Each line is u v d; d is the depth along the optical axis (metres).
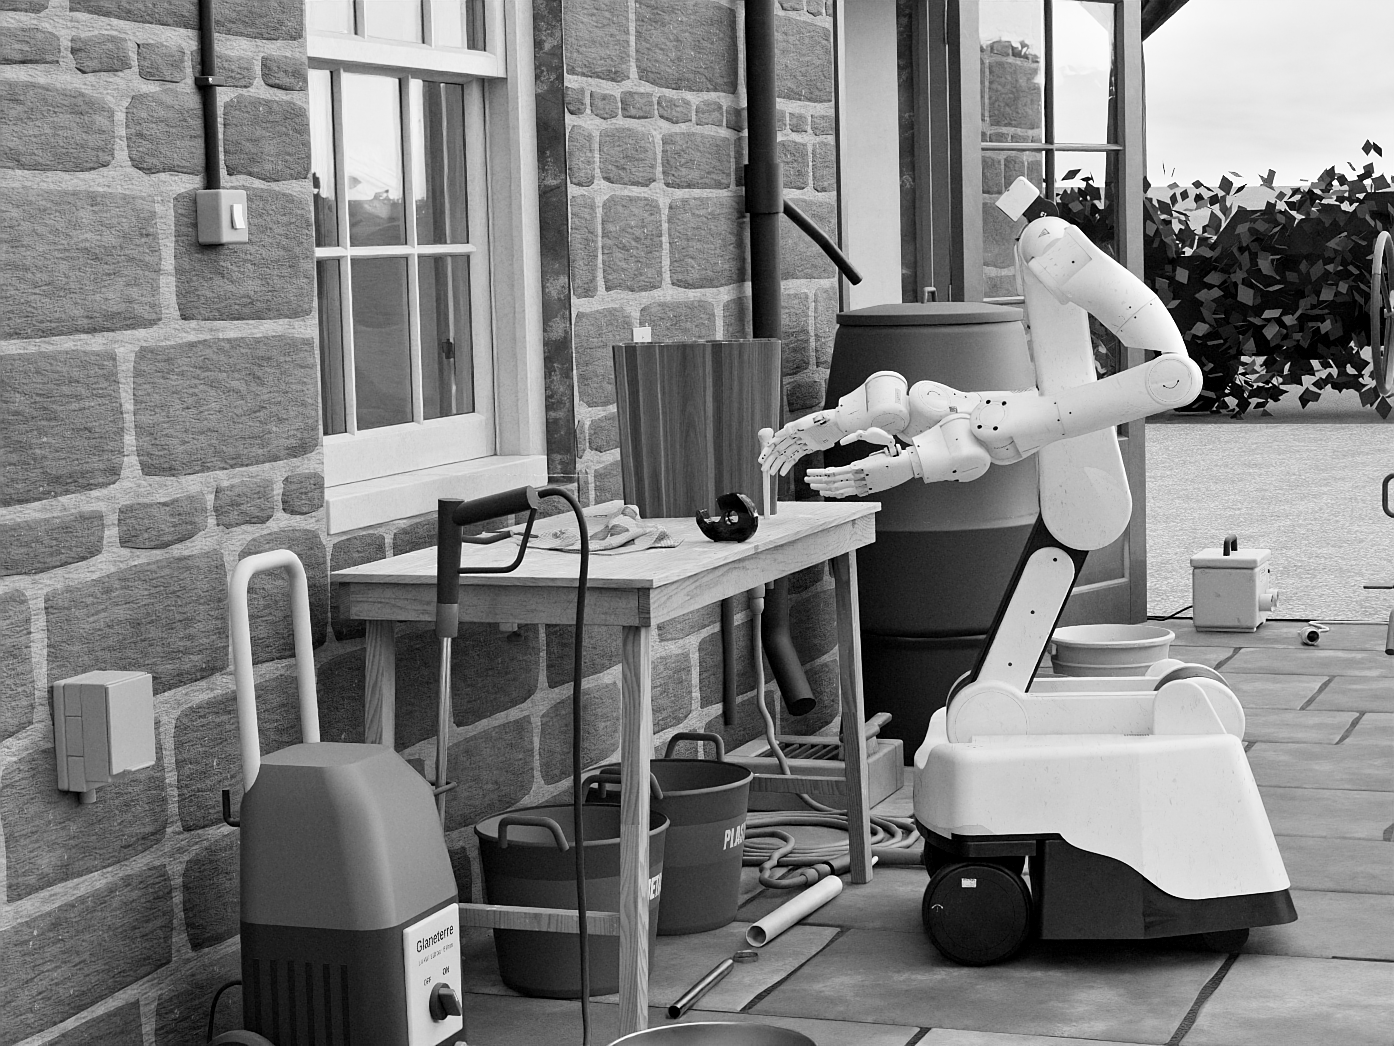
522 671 5.266
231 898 4.258
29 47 3.734
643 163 5.818
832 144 7.026
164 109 4.057
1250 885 4.778
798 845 5.797
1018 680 4.914
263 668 4.353
